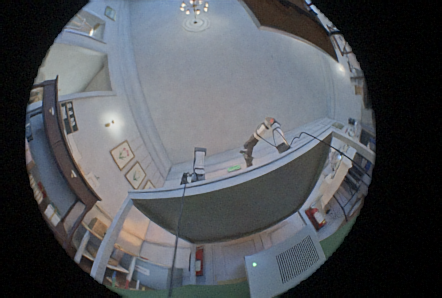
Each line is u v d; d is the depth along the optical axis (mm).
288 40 1424
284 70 1975
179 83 2303
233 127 2713
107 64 1153
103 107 1191
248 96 2391
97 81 1646
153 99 2438
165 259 700
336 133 211
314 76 1767
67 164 263
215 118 2631
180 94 2408
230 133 2776
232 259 609
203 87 2344
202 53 1996
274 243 578
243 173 362
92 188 431
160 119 2642
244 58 1995
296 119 2543
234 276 330
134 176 1641
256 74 2145
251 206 464
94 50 645
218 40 1822
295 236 160
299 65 1770
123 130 1682
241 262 520
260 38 1648
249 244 750
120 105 1664
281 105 2416
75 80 931
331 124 1801
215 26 1616
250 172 355
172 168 3153
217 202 431
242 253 653
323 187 566
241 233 698
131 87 2085
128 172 1517
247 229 653
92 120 945
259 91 2320
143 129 2427
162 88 2339
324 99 2038
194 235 665
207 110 2558
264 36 1586
